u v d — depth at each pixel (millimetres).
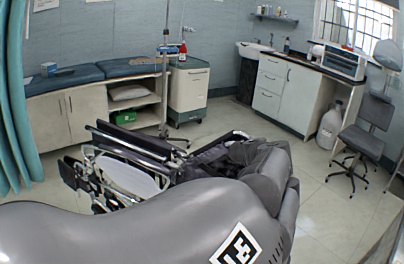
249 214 56
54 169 1595
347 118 1962
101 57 2152
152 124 2237
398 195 1562
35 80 1498
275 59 2423
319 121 2445
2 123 849
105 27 2017
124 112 2183
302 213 1459
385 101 1462
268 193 65
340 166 2026
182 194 56
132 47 2321
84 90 1641
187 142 2073
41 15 1489
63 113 1598
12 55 686
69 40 1834
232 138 767
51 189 1390
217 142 786
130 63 1998
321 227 1328
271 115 2680
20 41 680
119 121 2128
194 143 2204
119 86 2402
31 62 1650
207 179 64
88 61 2078
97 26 1957
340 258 1066
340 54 1819
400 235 273
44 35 1622
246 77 3082
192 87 2210
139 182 864
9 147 928
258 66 2655
